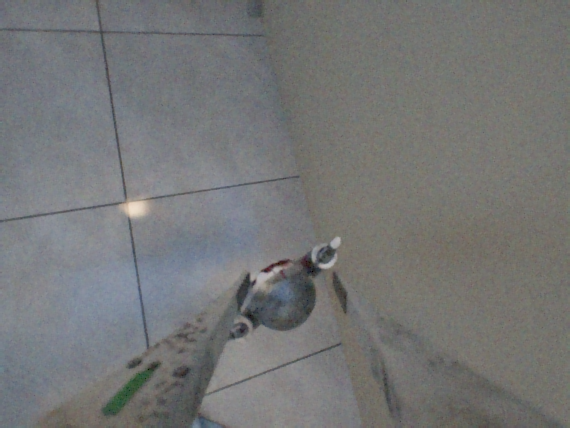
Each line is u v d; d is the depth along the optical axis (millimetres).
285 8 484
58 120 486
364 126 316
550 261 158
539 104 148
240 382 478
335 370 528
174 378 62
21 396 396
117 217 479
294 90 521
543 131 149
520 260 174
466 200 204
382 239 325
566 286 153
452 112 201
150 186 505
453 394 56
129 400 56
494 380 211
